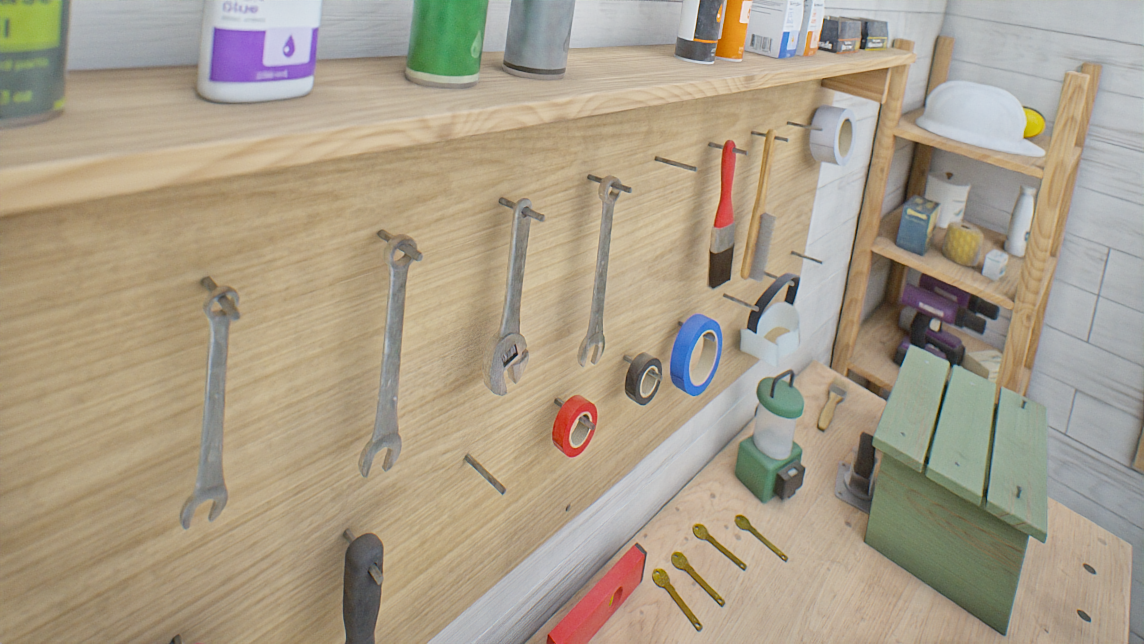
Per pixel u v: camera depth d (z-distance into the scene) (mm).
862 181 1632
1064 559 1107
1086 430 1692
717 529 1069
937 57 1916
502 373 628
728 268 942
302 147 339
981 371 1643
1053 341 1747
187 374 451
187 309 443
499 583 799
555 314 751
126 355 420
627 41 798
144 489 443
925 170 1933
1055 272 1748
